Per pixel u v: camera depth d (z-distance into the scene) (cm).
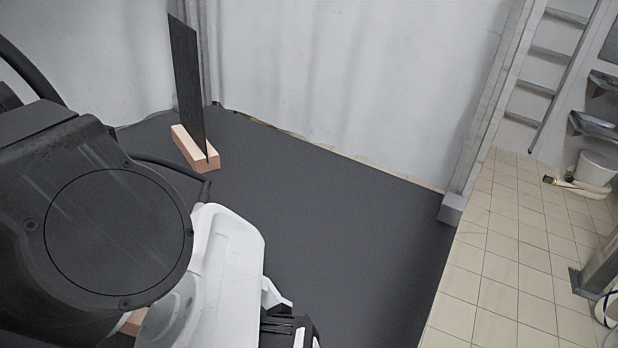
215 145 57.5
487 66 46.6
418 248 45.4
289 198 49.2
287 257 39.6
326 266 39.7
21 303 9.1
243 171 52.6
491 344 112.2
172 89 64.8
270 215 45.3
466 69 48.0
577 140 238.1
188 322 16.3
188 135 53.6
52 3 40.7
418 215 51.7
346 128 60.7
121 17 49.3
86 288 8.9
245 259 24.8
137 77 56.5
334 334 32.2
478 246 157.3
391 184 57.6
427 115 54.2
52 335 12.4
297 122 65.6
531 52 222.0
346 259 41.3
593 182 218.2
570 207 205.3
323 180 54.8
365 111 58.6
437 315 119.6
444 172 57.6
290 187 51.5
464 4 43.8
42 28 40.7
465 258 148.6
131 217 10.9
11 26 37.0
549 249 164.5
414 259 43.4
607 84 187.3
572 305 133.9
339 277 38.6
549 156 252.3
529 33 37.7
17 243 8.0
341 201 51.0
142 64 57.2
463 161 49.4
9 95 12.4
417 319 35.5
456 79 49.3
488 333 116.0
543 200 206.3
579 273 147.8
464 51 46.8
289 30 55.9
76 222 9.3
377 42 51.6
